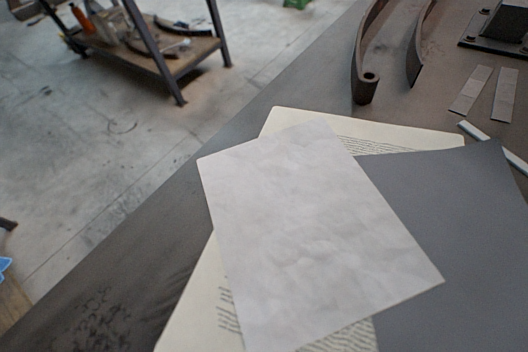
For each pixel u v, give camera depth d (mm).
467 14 514
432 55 450
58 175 1524
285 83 446
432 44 469
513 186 292
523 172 304
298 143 362
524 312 226
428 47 465
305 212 301
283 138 370
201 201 327
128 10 1239
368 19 489
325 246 277
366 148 347
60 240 1276
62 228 1314
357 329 231
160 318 255
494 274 246
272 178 333
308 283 257
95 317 261
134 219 322
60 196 1433
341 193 311
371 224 285
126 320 257
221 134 391
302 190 318
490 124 352
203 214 316
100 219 1322
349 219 291
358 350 223
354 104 400
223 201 320
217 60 2059
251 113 412
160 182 1419
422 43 474
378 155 338
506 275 245
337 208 300
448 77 414
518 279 242
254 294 256
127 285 276
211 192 330
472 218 278
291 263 270
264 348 229
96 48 1919
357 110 392
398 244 270
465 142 339
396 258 262
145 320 255
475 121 357
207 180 342
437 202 293
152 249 297
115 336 248
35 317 267
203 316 250
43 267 1203
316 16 2308
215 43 1762
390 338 225
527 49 412
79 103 1912
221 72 1959
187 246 295
